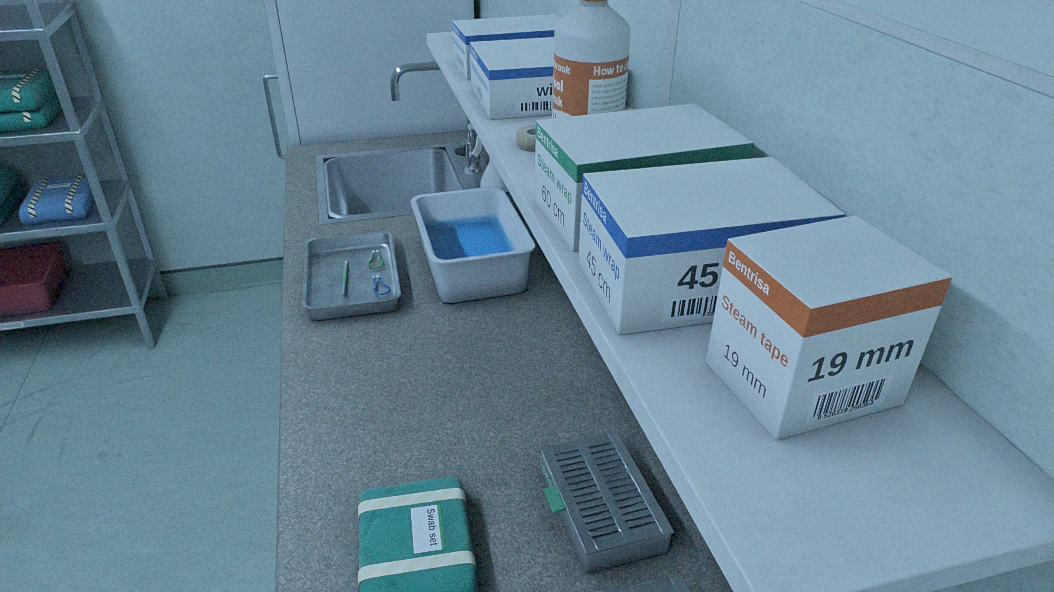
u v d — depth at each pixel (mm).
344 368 1333
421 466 1136
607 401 1264
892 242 554
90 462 2366
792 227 573
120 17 2573
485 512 1062
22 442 2438
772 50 775
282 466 1134
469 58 1250
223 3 2632
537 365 1344
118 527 2153
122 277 2680
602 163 731
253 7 2664
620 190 673
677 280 636
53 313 2710
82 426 2503
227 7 2642
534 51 1150
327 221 1803
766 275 519
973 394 577
